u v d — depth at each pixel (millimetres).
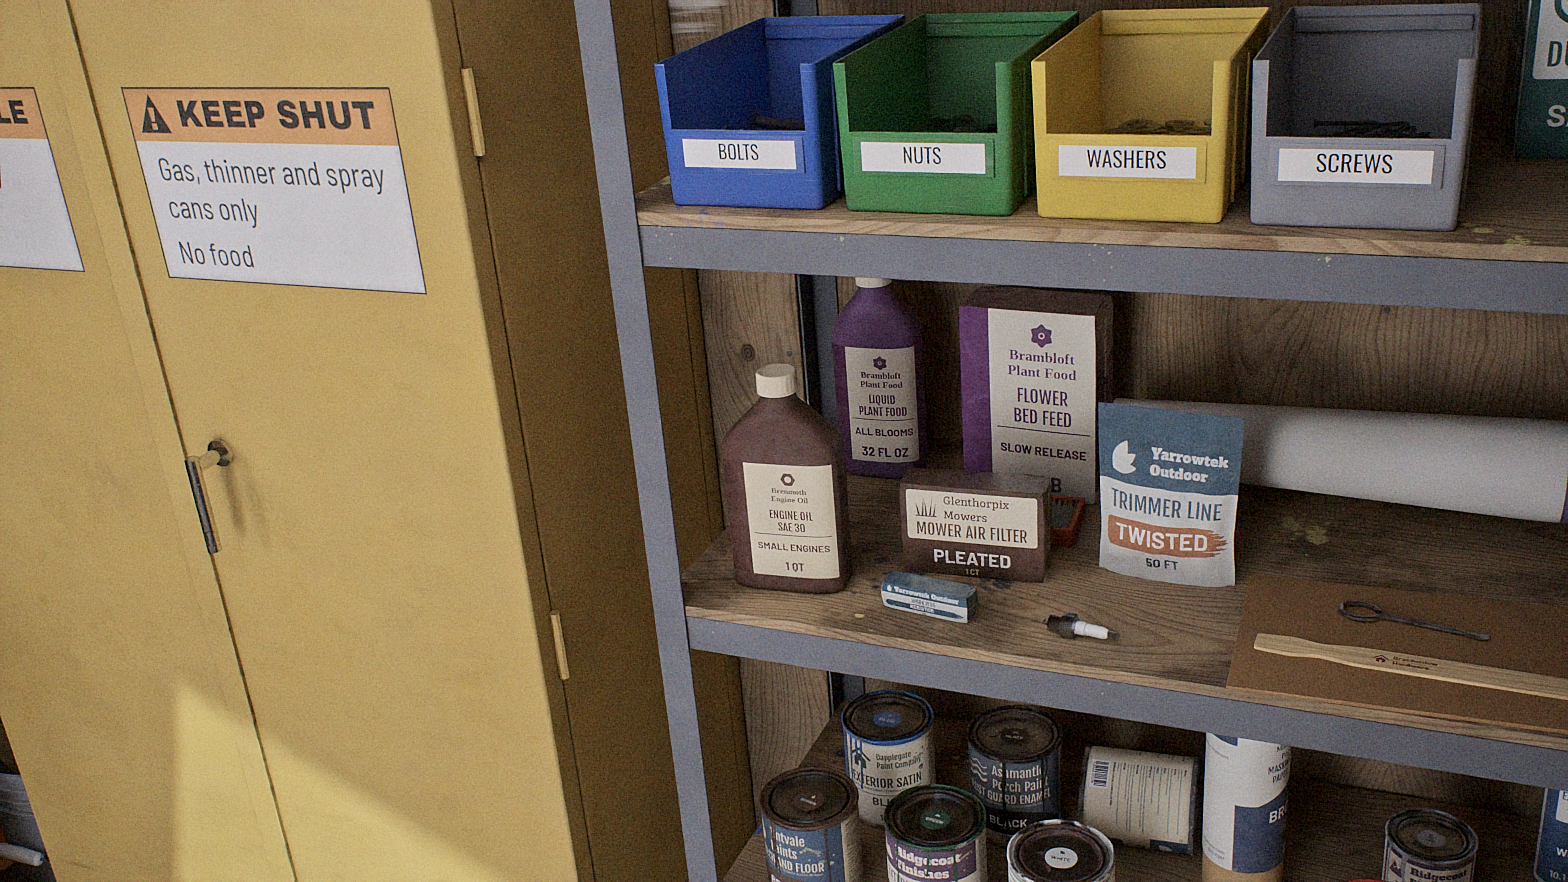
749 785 2182
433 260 1470
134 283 1638
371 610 1703
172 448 1719
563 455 1634
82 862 2150
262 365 1618
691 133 1328
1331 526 1555
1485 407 1572
